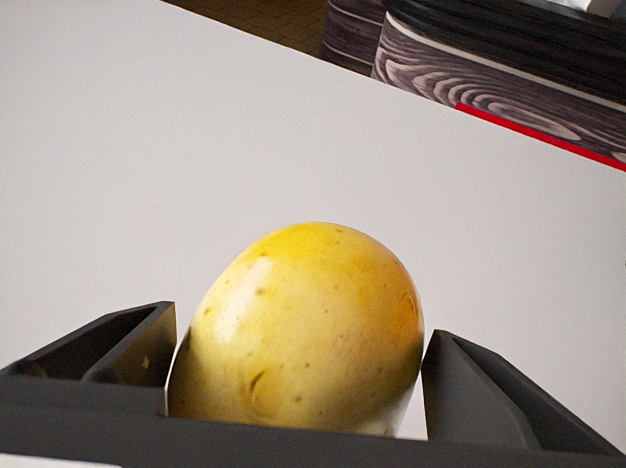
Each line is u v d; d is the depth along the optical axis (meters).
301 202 0.350
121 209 0.314
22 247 0.277
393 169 0.403
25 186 0.316
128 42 0.507
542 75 0.643
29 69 0.432
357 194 0.368
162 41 0.523
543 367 0.272
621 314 0.314
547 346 0.284
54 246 0.281
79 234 0.292
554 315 0.304
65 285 0.262
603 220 0.395
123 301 0.260
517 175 0.428
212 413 0.086
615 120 0.632
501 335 0.285
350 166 0.396
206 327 0.094
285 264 0.094
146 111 0.410
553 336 0.291
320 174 0.380
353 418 0.089
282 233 0.103
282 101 0.462
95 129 0.378
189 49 0.518
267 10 2.736
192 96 0.442
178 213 0.320
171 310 0.100
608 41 0.572
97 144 0.363
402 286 0.100
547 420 0.084
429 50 0.700
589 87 0.609
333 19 1.796
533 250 0.351
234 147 0.390
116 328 0.090
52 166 0.336
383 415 0.095
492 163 0.437
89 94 0.416
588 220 0.392
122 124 0.389
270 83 0.488
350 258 0.096
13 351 0.229
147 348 0.085
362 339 0.089
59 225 0.295
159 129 0.392
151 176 0.345
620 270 0.349
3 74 0.418
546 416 0.084
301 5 2.902
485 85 0.690
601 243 0.370
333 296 0.090
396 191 0.379
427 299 0.297
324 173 0.382
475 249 0.341
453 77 0.707
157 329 0.090
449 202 0.379
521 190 0.410
